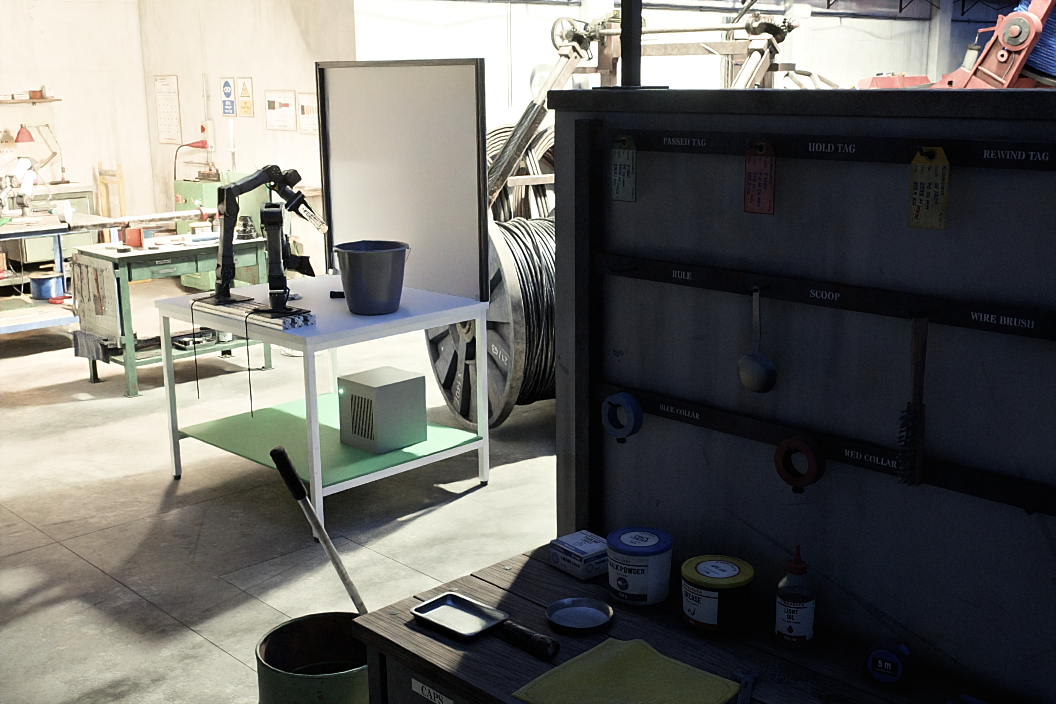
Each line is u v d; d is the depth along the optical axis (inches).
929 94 70.25
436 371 253.84
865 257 75.65
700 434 88.03
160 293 396.41
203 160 412.49
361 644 121.83
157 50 423.13
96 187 427.80
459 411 244.87
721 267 84.06
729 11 453.57
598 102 89.24
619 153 85.64
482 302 199.87
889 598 78.58
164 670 144.00
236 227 284.36
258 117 382.35
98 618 158.10
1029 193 67.42
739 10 456.29
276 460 89.62
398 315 189.90
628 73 90.32
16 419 251.28
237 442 203.58
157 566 174.71
